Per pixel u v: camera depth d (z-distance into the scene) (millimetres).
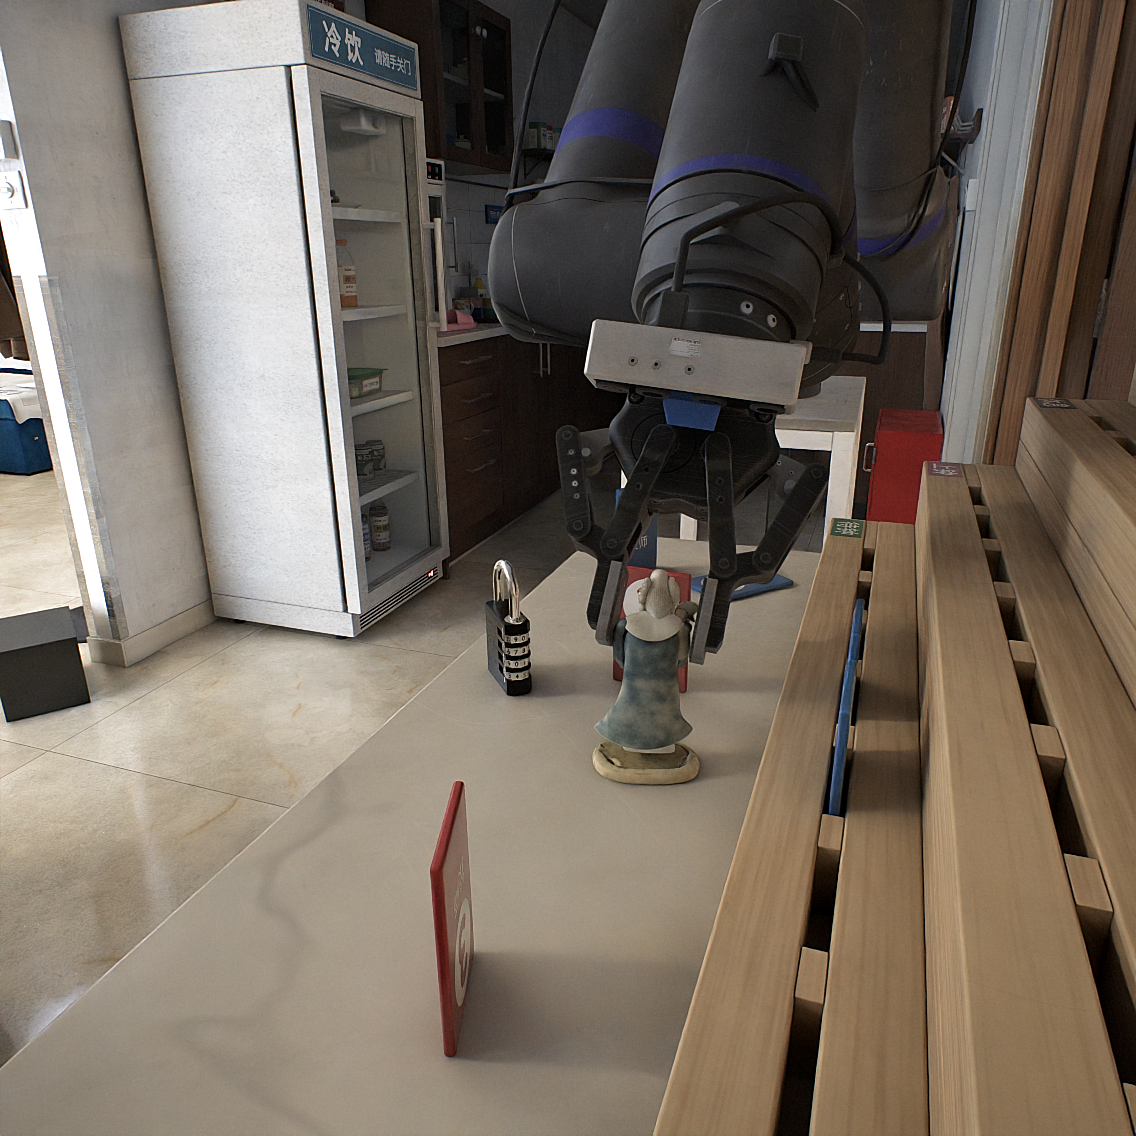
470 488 3329
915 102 993
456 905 270
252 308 2416
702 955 309
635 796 401
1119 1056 189
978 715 290
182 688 2432
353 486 2524
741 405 370
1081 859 221
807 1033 246
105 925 1568
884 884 285
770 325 413
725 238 401
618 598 407
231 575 2764
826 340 580
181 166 2348
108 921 1578
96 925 1568
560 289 594
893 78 964
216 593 2813
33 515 4093
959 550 450
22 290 2235
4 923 1575
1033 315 1430
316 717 2273
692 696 491
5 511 4162
